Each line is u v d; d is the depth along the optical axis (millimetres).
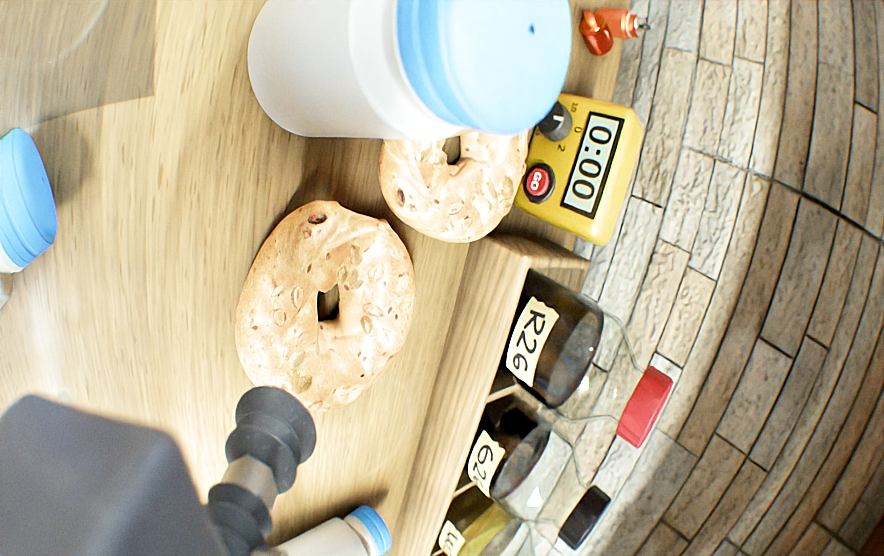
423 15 52
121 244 106
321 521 240
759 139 200
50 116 70
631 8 272
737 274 226
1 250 51
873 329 125
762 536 185
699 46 230
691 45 234
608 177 189
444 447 254
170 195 114
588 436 335
